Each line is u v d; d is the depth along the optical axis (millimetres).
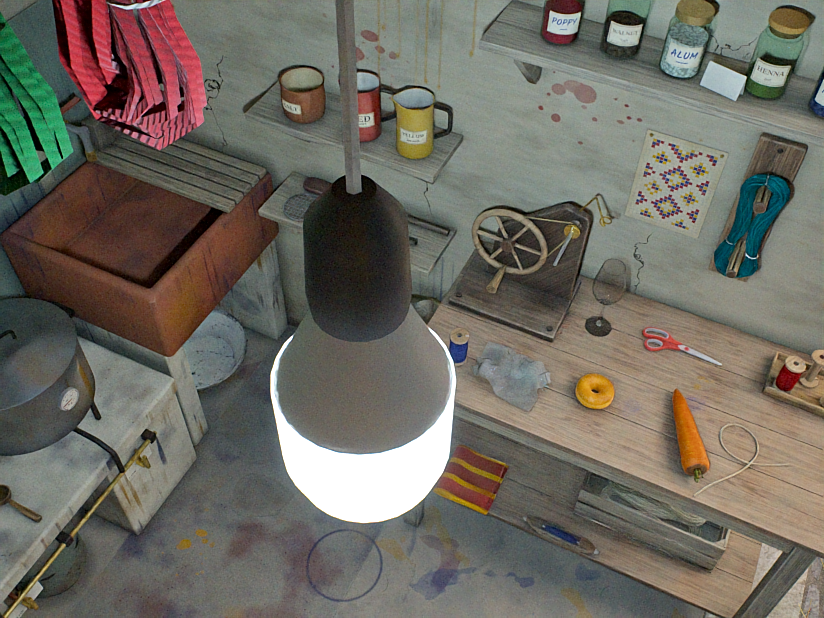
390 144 2213
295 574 2629
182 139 2737
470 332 2247
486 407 2092
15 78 395
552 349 2216
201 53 2478
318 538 2709
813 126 1632
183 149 2717
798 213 1965
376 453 352
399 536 2723
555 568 2665
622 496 2588
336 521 2749
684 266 2222
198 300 2538
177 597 2573
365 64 2233
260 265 2931
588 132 2069
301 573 2632
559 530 2498
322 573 2634
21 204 2526
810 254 2027
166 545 2681
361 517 394
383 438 351
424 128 2109
